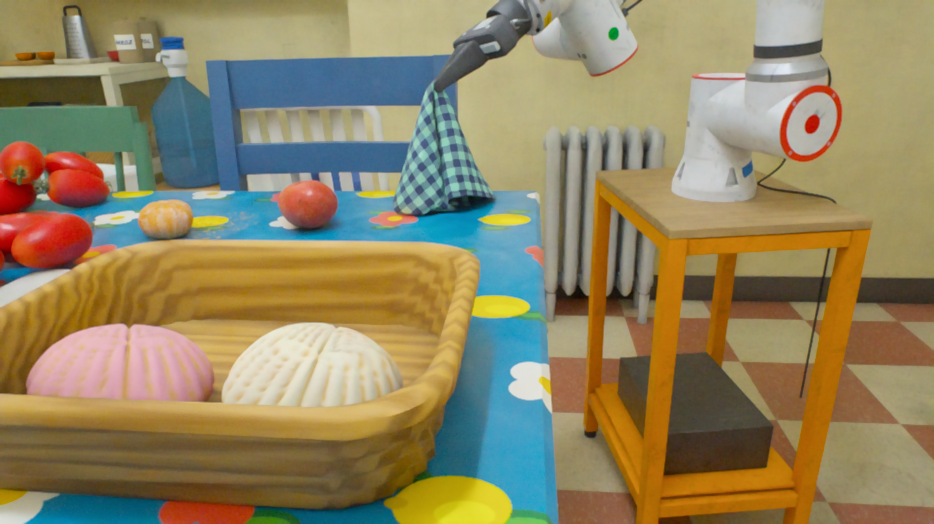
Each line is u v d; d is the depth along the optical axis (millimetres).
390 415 281
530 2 815
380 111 2233
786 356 1959
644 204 1127
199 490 323
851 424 1627
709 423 1232
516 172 2262
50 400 297
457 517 312
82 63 2864
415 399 291
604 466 1502
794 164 2154
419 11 2101
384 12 2113
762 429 1220
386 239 722
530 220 774
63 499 333
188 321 521
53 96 3139
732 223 1010
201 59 2999
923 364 1891
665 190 1214
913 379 1816
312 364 346
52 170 903
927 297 2268
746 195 1132
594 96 2141
